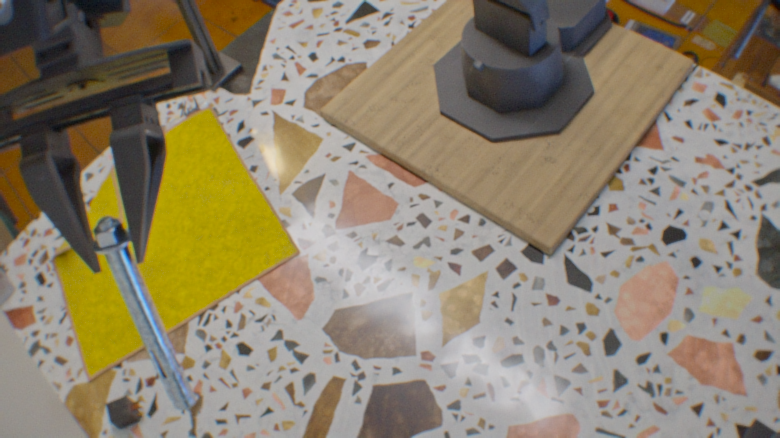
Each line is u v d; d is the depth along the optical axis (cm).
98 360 76.2
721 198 77.4
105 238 36.5
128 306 39.1
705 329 68.7
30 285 84.8
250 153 91.8
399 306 75.8
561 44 89.4
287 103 96.1
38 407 61.5
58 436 59.6
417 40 97.2
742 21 219.1
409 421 68.2
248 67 101.9
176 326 77.9
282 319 76.9
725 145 81.6
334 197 85.5
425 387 70.0
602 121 84.2
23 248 88.8
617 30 93.2
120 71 37.5
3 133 34.9
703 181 79.1
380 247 80.4
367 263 79.5
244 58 103.3
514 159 82.7
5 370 60.4
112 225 36.8
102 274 83.2
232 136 94.1
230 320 77.7
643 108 84.5
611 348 69.3
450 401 68.8
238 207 85.5
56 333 79.9
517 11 77.0
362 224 82.6
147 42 257.2
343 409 69.9
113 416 69.6
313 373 72.6
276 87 98.4
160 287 81.3
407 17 103.1
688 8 225.6
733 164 79.8
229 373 73.9
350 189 85.8
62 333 79.7
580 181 79.6
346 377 71.9
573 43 89.4
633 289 72.7
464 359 71.2
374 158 88.1
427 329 73.7
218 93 99.7
